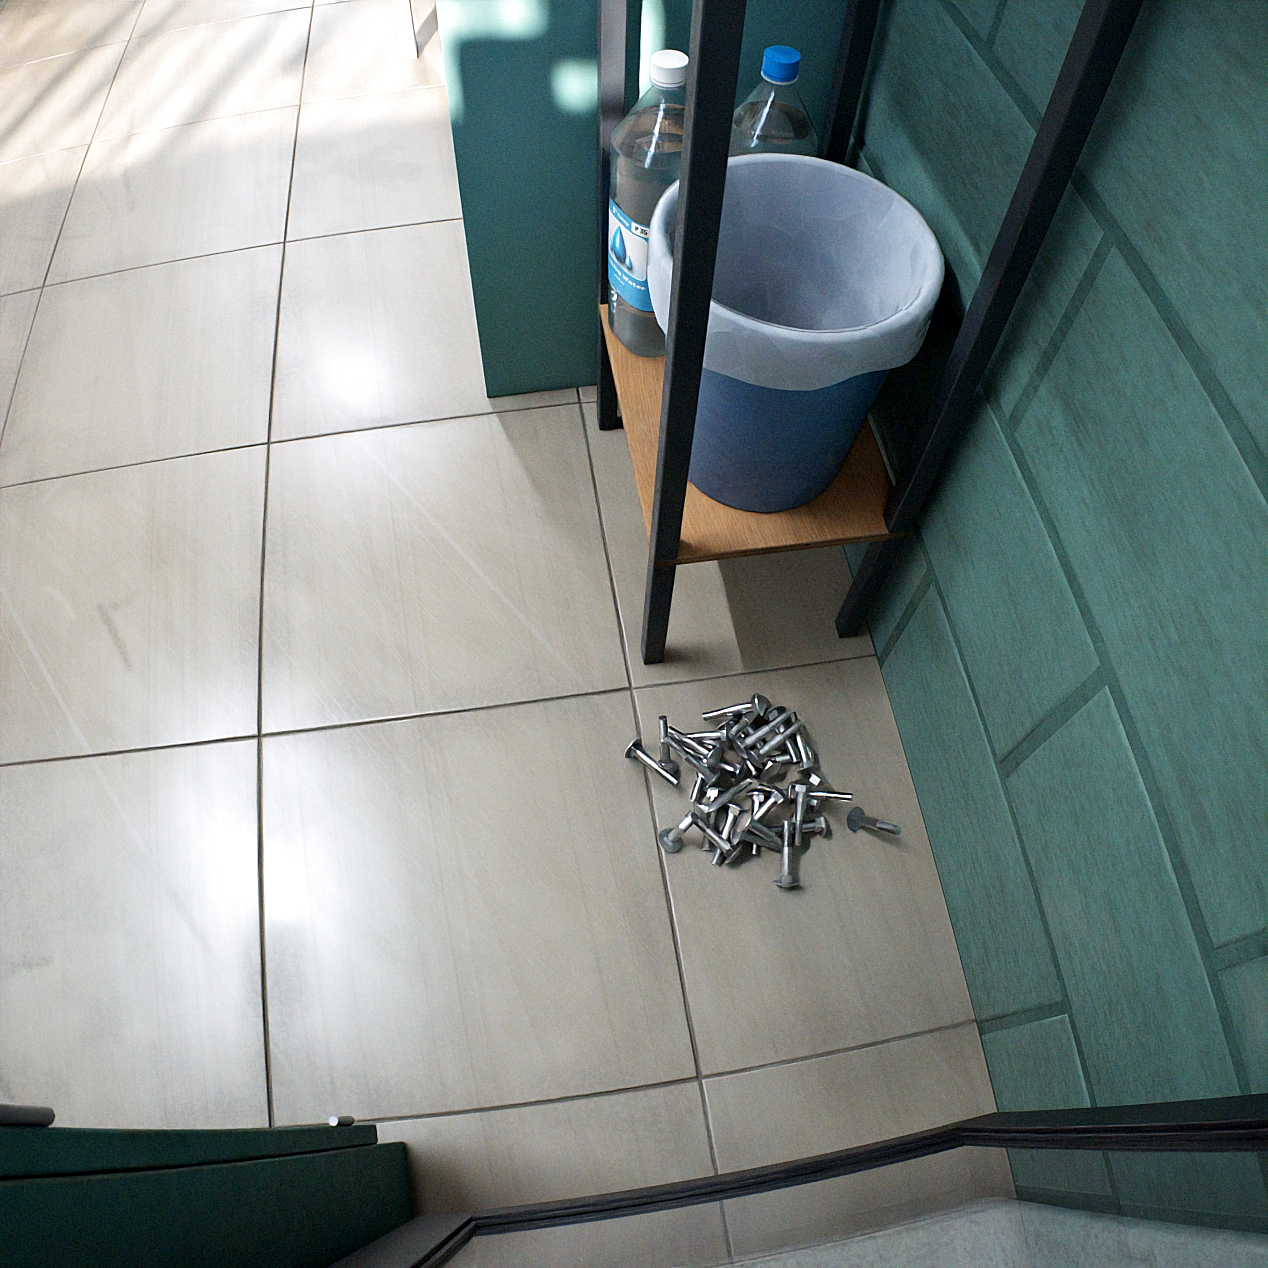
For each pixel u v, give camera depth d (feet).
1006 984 2.573
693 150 1.588
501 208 3.155
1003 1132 1.937
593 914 2.993
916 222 2.331
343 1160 1.972
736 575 3.593
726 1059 2.776
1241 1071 1.543
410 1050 2.780
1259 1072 1.483
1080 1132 1.601
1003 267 1.931
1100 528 1.913
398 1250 1.589
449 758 3.240
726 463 2.686
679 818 3.147
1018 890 2.466
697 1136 2.666
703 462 2.760
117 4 5.945
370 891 3.017
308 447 3.876
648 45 2.679
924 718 3.028
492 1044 2.794
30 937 2.896
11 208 4.753
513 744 3.267
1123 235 1.661
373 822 3.128
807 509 2.887
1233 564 1.504
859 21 2.428
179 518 3.707
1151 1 1.402
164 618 3.488
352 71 5.299
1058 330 1.958
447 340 4.166
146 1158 1.092
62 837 3.069
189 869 3.033
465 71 2.670
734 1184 2.128
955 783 2.833
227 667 3.394
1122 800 1.931
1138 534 1.779
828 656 3.435
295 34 5.564
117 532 3.676
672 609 3.522
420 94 5.150
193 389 4.041
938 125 2.304
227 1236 1.257
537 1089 2.731
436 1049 2.783
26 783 3.159
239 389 4.036
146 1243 1.011
